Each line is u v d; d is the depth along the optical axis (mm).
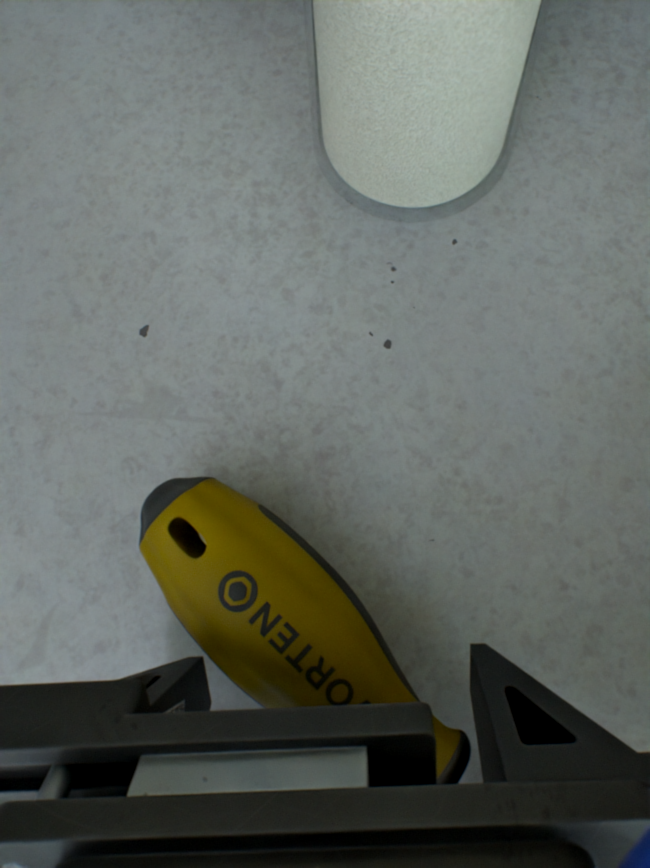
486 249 207
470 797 99
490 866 92
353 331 203
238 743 112
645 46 219
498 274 205
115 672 185
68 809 101
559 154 212
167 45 229
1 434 202
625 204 207
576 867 92
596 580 184
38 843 97
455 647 182
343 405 198
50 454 200
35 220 217
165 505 163
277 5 231
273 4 231
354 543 189
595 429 193
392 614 185
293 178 216
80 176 220
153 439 199
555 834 95
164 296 209
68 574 192
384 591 186
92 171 220
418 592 185
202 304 208
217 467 196
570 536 187
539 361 198
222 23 230
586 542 186
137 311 208
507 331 201
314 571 160
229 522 161
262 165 217
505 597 184
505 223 208
